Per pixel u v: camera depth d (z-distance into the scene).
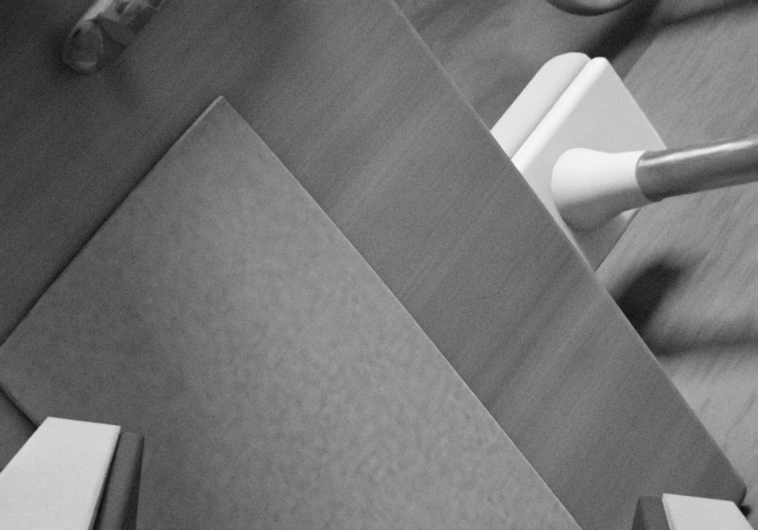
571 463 0.585
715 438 0.683
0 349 0.470
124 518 0.144
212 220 0.509
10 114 0.477
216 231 0.510
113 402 0.487
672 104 0.924
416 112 0.558
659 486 0.608
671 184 0.694
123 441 0.154
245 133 0.518
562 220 0.730
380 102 0.550
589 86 0.744
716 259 0.781
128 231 0.493
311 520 0.522
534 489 0.571
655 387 0.610
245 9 0.523
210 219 0.509
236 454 0.509
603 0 0.999
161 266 0.499
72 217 0.486
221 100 0.514
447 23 1.234
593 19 1.079
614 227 0.747
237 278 0.513
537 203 0.584
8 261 0.474
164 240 0.500
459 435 0.555
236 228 0.514
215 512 0.503
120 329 0.490
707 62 0.937
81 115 0.490
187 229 0.504
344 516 0.528
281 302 0.521
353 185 0.542
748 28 0.939
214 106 0.512
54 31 0.487
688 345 0.743
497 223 0.574
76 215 0.487
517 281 0.577
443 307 0.559
